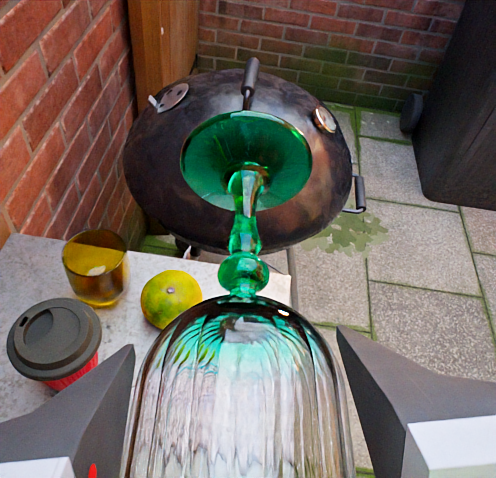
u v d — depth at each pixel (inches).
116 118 45.26
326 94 94.42
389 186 80.41
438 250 71.83
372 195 78.38
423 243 72.44
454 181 74.34
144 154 32.12
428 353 59.75
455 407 3.96
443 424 3.68
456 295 66.46
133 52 44.11
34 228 31.07
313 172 31.49
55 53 30.09
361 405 5.13
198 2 80.34
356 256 69.09
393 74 89.45
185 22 71.62
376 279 66.70
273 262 66.56
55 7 29.14
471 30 67.55
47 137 31.13
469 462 3.34
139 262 25.34
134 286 24.30
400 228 74.03
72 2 31.64
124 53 44.65
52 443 3.88
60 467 3.53
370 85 91.80
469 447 3.46
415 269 68.77
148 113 33.79
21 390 20.19
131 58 46.77
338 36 84.71
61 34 30.53
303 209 31.43
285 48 87.74
